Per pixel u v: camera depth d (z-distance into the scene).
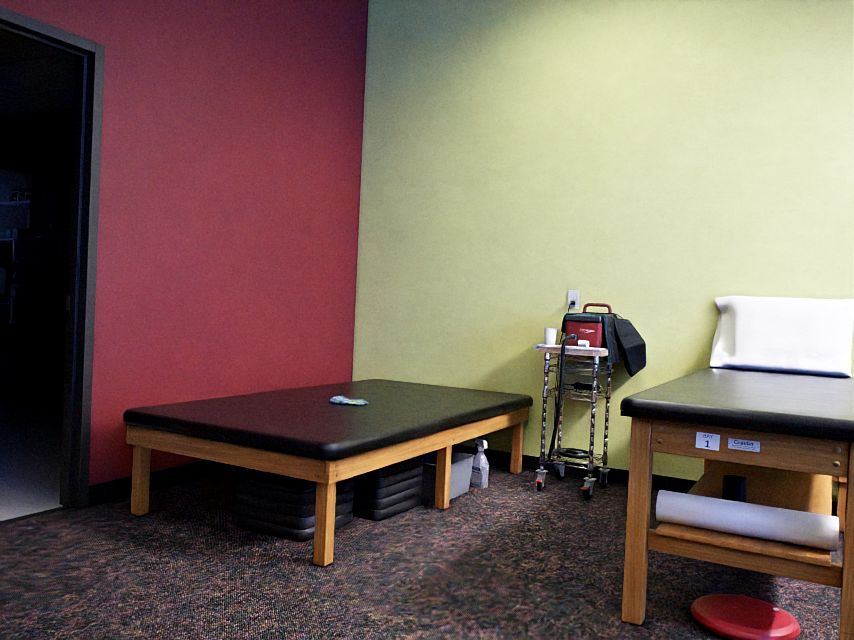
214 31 3.961
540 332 4.545
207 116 3.946
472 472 4.122
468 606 2.475
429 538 3.174
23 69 5.678
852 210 3.715
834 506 3.741
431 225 4.939
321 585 2.599
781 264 3.875
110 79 3.416
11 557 2.734
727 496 2.702
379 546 3.041
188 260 3.878
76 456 3.372
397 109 5.082
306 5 4.619
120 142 3.479
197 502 3.563
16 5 3.015
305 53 4.633
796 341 3.670
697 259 4.086
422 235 4.974
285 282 4.569
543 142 4.545
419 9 5.000
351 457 2.853
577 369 4.290
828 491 2.985
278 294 4.517
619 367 4.299
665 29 4.183
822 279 3.779
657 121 4.201
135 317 3.601
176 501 3.564
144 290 3.640
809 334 3.655
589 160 4.399
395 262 5.080
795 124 3.847
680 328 4.129
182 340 3.868
